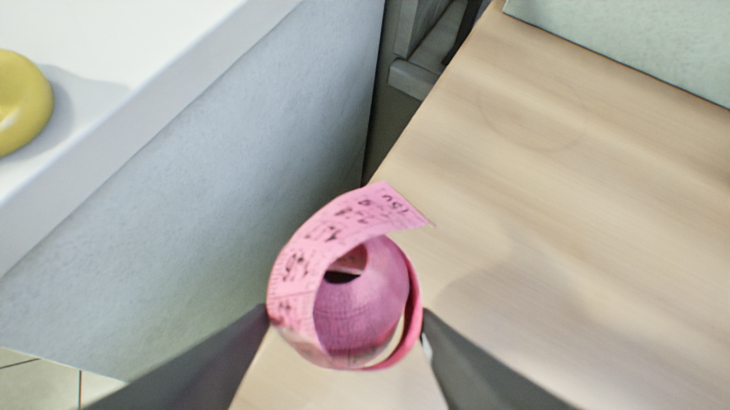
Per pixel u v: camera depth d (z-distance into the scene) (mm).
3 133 141
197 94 203
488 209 229
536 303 206
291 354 183
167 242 262
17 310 182
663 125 275
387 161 238
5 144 144
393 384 181
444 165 240
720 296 218
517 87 278
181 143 228
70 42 177
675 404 189
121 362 280
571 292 210
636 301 212
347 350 108
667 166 258
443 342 88
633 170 253
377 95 553
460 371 74
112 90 167
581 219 232
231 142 273
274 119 311
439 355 90
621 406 186
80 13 186
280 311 103
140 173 211
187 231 277
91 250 205
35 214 154
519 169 245
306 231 115
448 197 230
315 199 500
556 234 226
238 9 200
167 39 184
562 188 241
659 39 275
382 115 579
